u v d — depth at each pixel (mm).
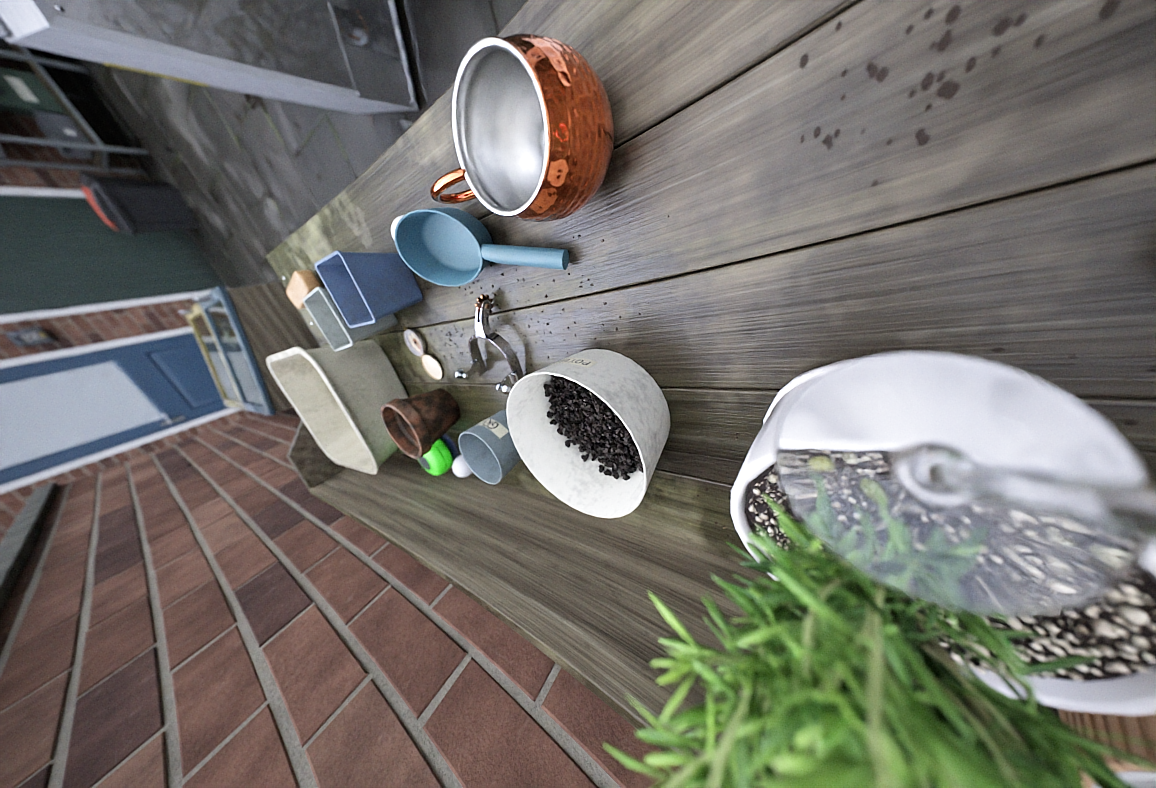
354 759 400
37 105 3368
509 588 439
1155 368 194
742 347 286
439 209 367
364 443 643
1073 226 187
